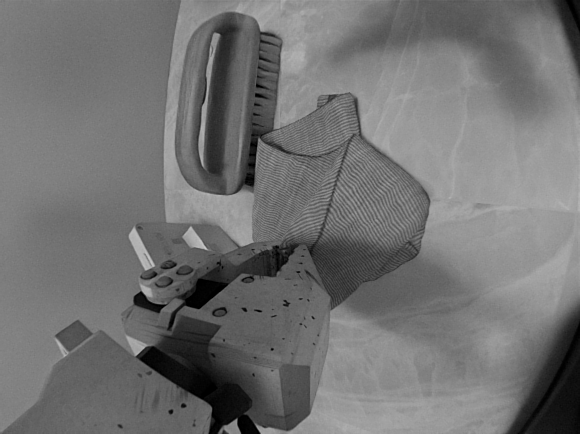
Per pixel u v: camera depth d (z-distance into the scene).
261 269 0.136
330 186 0.138
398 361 0.164
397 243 0.137
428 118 0.137
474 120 0.119
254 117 0.193
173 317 0.071
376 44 0.147
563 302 0.087
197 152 0.166
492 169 0.117
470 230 0.129
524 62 0.088
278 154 0.185
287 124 0.202
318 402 0.215
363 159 0.139
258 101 0.192
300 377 0.056
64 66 0.193
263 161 0.190
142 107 0.297
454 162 0.131
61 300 0.223
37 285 0.197
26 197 0.186
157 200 0.335
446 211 0.138
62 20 0.166
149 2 0.257
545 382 0.087
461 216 0.132
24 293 0.181
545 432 0.058
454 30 0.112
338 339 0.195
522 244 0.108
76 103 0.221
